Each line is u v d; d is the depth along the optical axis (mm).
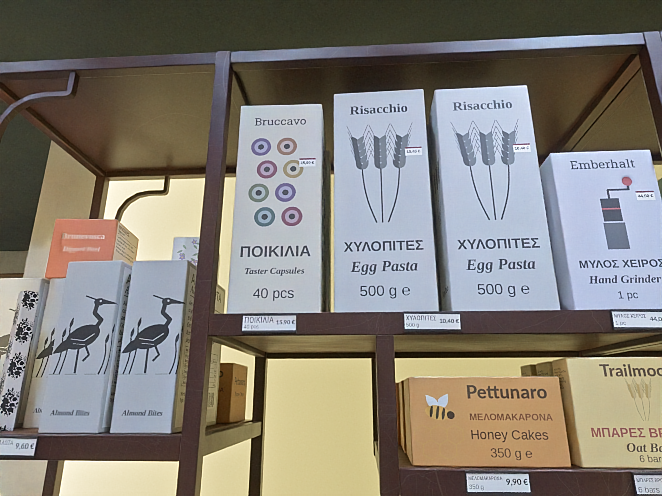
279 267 557
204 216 568
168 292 561
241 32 897
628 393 490
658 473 451
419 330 508
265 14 854
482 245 549
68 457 494
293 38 912
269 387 837
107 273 570
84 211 1007
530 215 556
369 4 832
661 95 578
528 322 506
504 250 545
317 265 556
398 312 518
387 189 578
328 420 814
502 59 630
